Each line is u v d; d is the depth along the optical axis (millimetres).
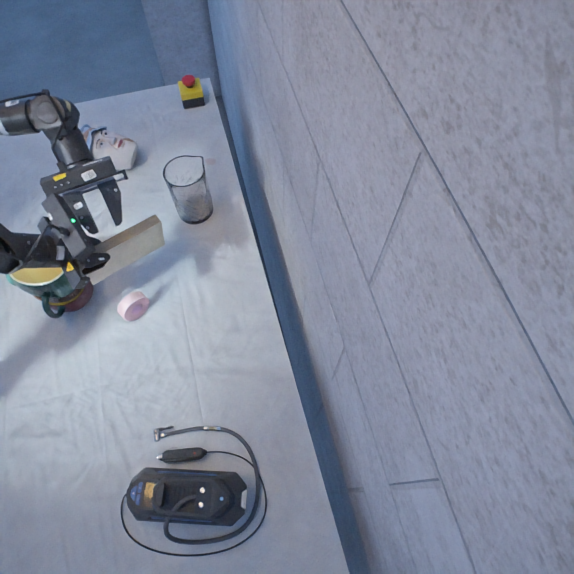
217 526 757
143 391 875
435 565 419
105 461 812
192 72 2212
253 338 925
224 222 1071
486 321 240
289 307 1258
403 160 300
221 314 953
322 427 1093
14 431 840
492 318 233
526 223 190
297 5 476
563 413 191
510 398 231
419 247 306
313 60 463
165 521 668
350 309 545
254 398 864
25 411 859
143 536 751
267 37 692
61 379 889
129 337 931
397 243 345
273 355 906
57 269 973
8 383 887
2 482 796
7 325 950
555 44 152
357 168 401
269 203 1188
